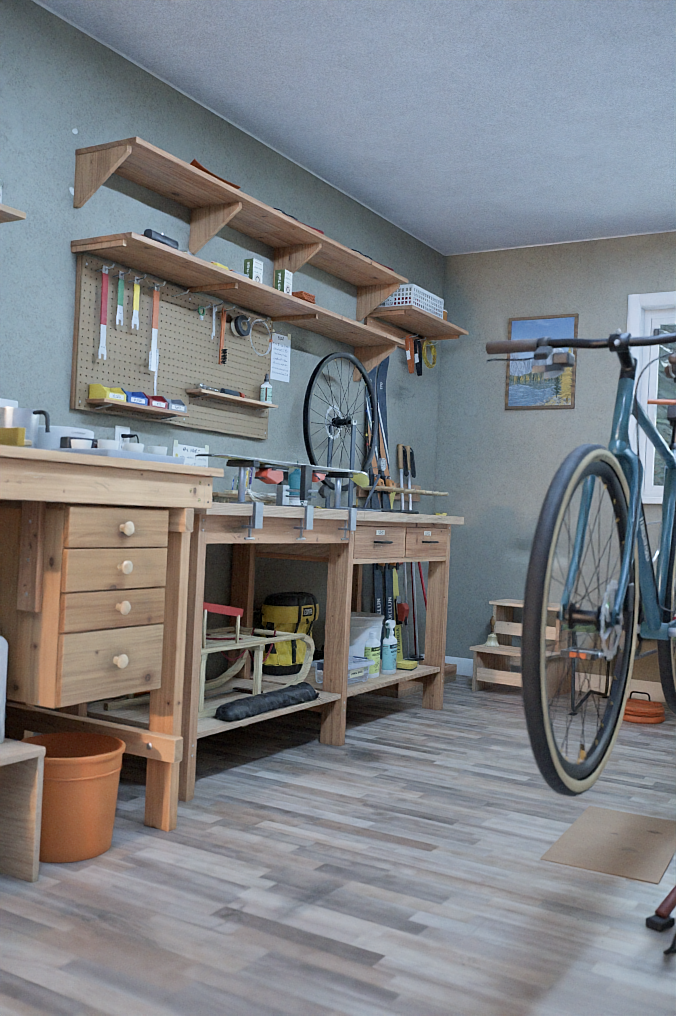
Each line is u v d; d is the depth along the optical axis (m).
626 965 1.925
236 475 3.817
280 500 3.326
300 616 3.986
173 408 3.441
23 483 2.075
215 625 3.876
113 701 3.179
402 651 5.335
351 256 4.210
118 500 2.327
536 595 1.632
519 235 5.179
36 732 2.805
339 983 1.796
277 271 3.846
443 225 5.066
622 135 3.800
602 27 2.988
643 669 4.975
